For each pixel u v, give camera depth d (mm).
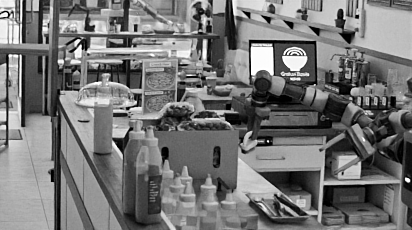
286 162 5100
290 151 5095
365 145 3162
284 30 9302
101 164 3518
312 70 5240
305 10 8511
